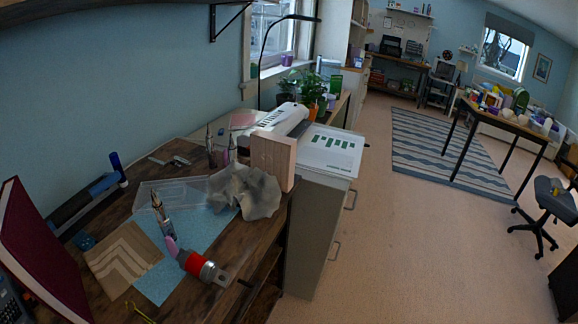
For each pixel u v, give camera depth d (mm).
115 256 315
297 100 1384
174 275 318
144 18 472
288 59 1431
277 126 710
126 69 483
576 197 1685
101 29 369
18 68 208
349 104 1975
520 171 2184
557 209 900
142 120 588
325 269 1133
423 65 3334
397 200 1642
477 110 1473
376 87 3999
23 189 176
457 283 1008
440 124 3225
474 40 3190
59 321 180
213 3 665
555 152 2488
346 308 940
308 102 1094
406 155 2244
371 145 2375
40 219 203
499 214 1497
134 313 247
